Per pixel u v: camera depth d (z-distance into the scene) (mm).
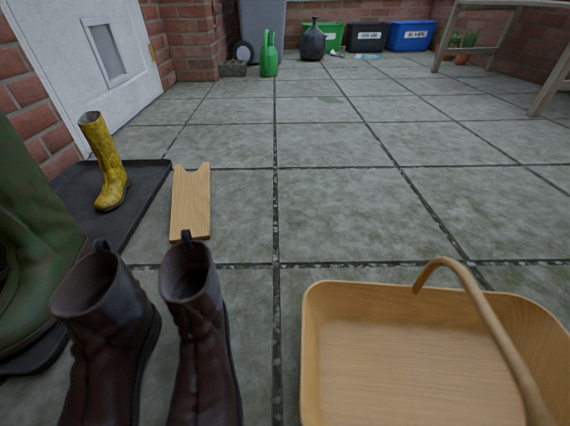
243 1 2088
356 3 2883
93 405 334
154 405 393
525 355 423
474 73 2043
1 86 706
